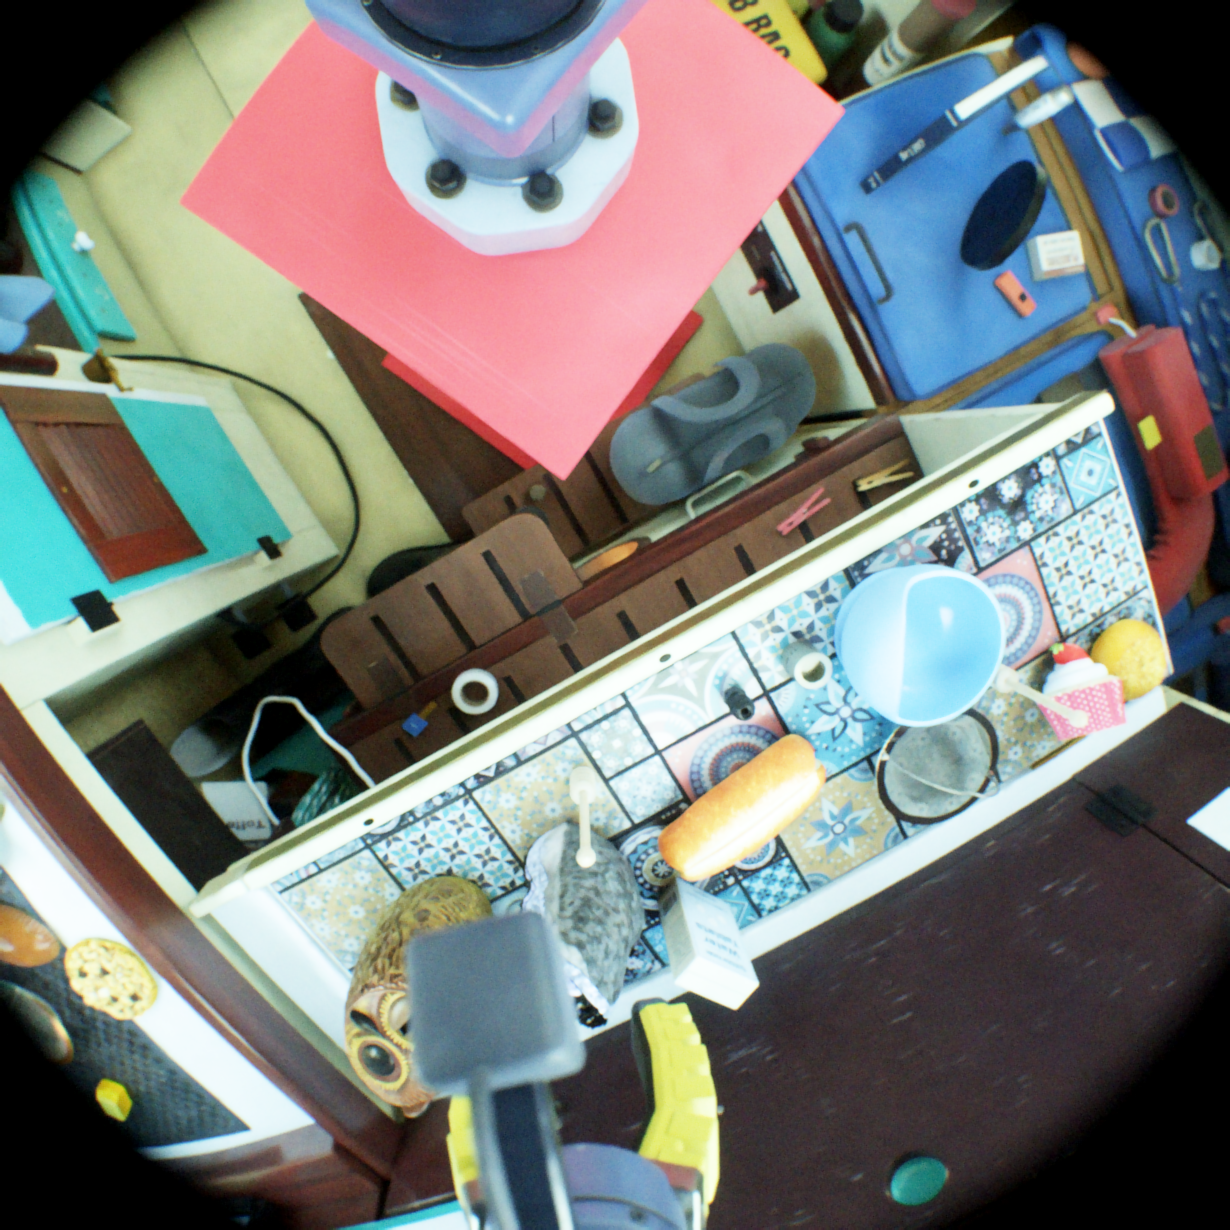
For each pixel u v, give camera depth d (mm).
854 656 446
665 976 567
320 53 379
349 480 1244
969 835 556
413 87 257
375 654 777
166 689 1249
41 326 879
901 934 504
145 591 682
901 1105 382
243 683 1335
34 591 519
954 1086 374
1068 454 481
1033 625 512
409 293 422
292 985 543
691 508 876
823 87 1105
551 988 93
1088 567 504
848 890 559
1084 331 875
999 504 485
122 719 1184
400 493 1268
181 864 652
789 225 814
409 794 489
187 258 1130
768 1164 390
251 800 920
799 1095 426
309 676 1233
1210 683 951
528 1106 95
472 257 420
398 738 810
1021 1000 401
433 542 1295
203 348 1173
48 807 428
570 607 781
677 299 436
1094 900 433
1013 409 566
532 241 402
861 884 559
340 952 537
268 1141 539
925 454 747
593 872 456
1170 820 449
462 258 420
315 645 1258
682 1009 211
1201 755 479
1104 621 517
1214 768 461
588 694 481
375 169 401
